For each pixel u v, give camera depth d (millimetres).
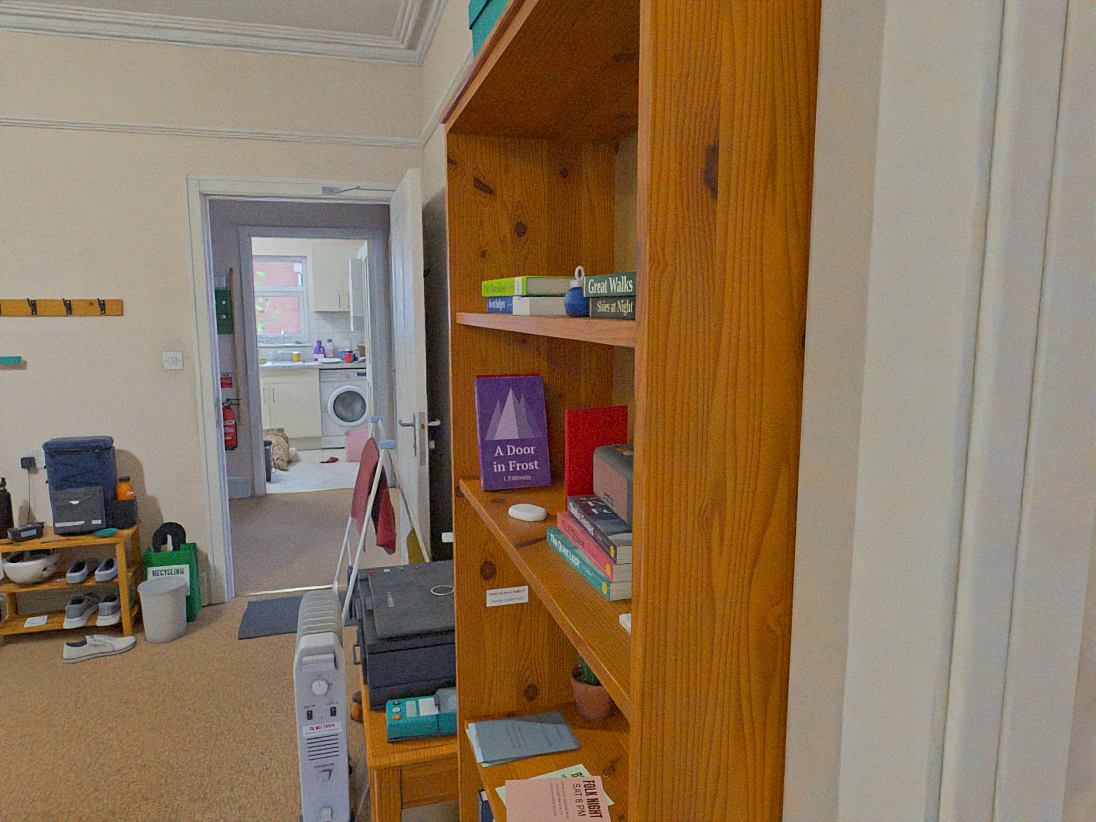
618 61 825
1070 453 358
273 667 3107
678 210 462
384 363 6021
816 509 464
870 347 411
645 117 454
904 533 393
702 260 472
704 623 510
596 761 1191
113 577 3374
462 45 2657
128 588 3378
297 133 3568
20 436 3441
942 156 358
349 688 2935
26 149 3293
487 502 1100
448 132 1162
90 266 3425
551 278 990
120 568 3339
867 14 402
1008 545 362
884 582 409
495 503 1094
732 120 464
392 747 1365
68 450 3293
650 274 463
